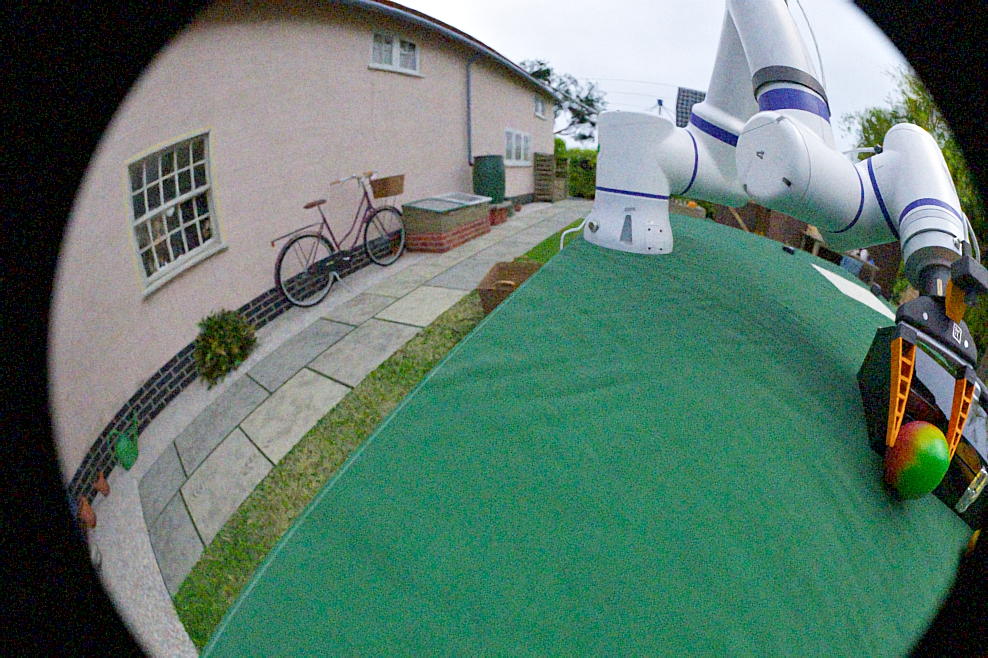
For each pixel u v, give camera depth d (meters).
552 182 7.328
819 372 0.238
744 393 0.218
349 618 0.090
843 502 0.115
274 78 1.173
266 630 0.067
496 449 0.183
